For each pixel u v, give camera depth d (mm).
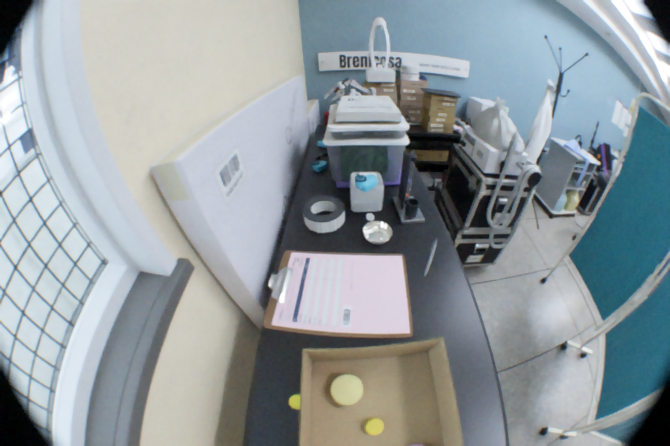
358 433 257
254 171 542
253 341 646
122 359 185
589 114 1464
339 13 1320
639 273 356
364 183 615
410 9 1254
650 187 299
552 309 1058
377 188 645
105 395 125
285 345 399
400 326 416
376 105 732
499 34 1245
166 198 306
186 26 294
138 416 134
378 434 252
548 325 980
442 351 301
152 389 205
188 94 365
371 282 507
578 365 653
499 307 1193
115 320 234
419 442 228
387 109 685
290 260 570
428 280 500
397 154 1028
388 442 237
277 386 331
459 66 1509
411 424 258
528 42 1205
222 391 404
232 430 377
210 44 400
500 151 917
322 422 275
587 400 410
